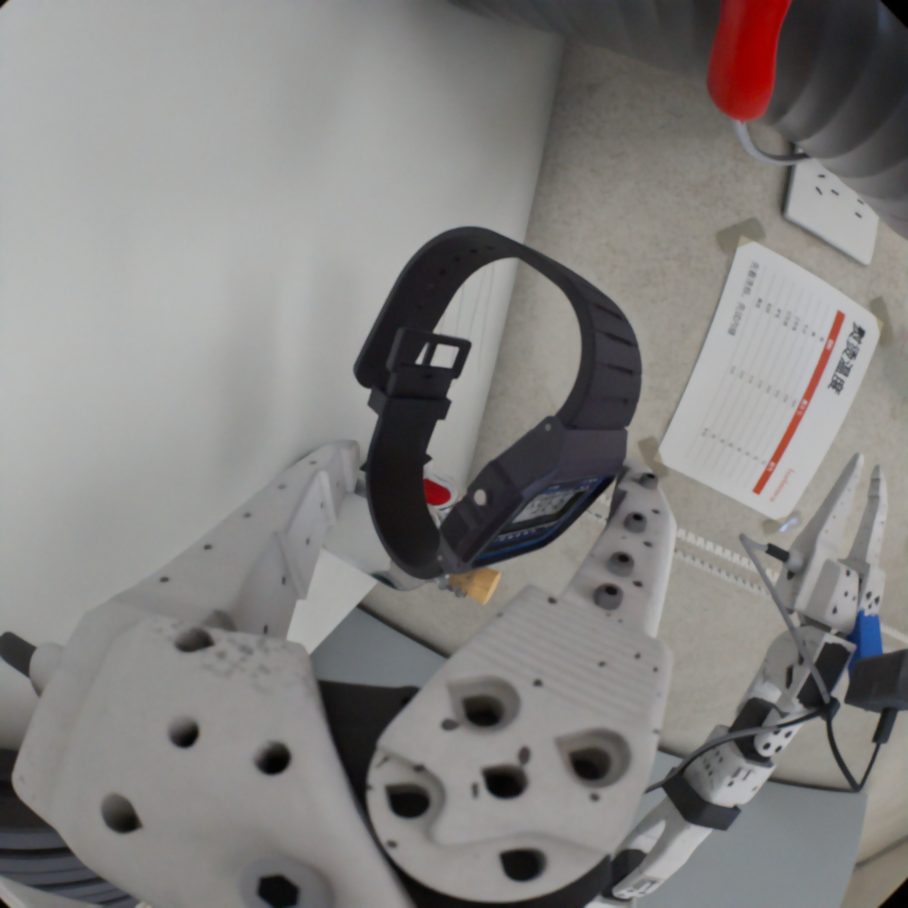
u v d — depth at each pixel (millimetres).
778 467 316
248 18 71
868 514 173
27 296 65
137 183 80
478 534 71
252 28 75
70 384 88
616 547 67
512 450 68
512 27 176
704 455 349
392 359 95
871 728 323
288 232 138
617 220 304
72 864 55
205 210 104
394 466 110
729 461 339
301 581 77
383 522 106
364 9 100
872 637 136
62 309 77
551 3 93
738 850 343
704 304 299
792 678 159
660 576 61
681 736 509
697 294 299
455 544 74
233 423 155
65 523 98
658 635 455
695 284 296
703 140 236
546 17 108
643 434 373
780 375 286
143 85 62
